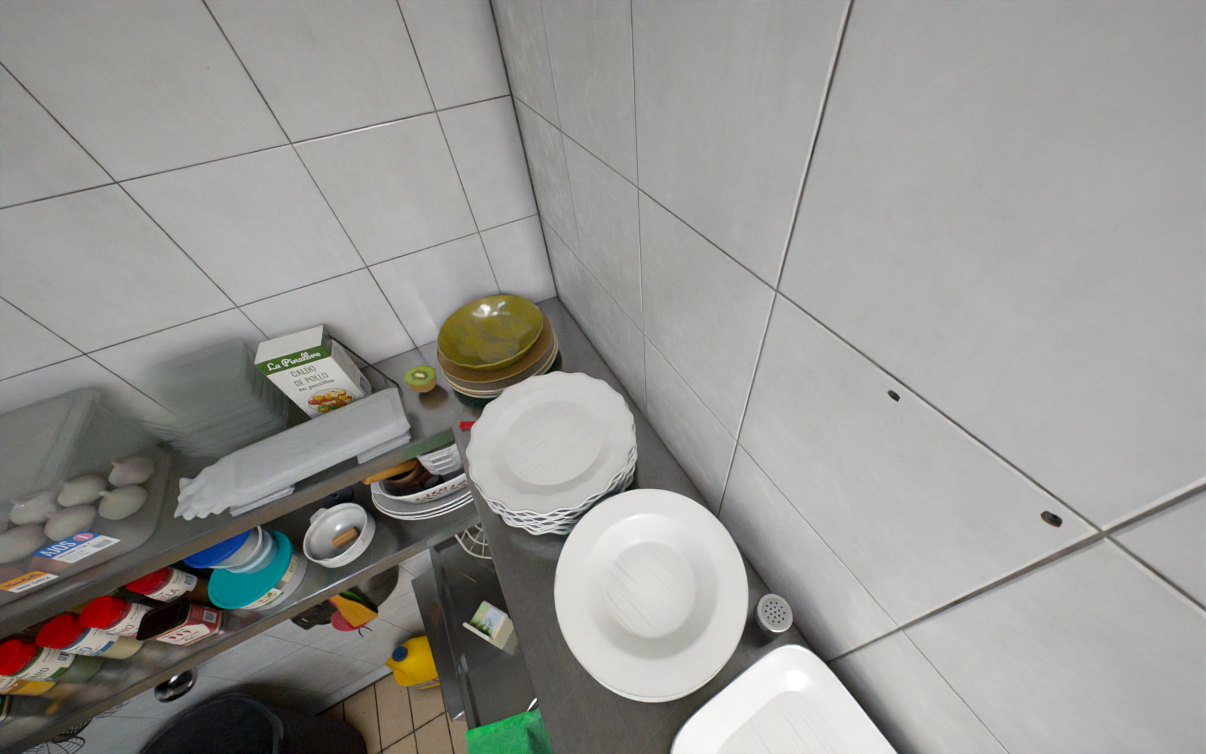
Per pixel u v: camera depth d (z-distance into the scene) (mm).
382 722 1722
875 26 180
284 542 825
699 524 518
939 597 281
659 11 295
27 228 522
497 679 1094
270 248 655
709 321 405
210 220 599
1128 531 172
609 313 679
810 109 223
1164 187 129
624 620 479
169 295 633
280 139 579
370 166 648
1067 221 151
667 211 394
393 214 706
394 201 694
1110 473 170
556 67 483
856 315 249
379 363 866
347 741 1562
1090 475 176
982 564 241
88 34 453
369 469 717
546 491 565
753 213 292
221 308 676
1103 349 156
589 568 499
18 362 600
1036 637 229
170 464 732
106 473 717
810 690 425
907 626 325
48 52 448
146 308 630
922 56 170
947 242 189
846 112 206
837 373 282
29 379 618
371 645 1658
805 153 236
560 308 946
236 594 765
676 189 365
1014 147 156
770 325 325
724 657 424
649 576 508
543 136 619
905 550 292
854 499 319
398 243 740
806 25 207
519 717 1030
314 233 670
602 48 380
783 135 244
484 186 747
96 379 657
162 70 492
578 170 550
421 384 768
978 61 155
